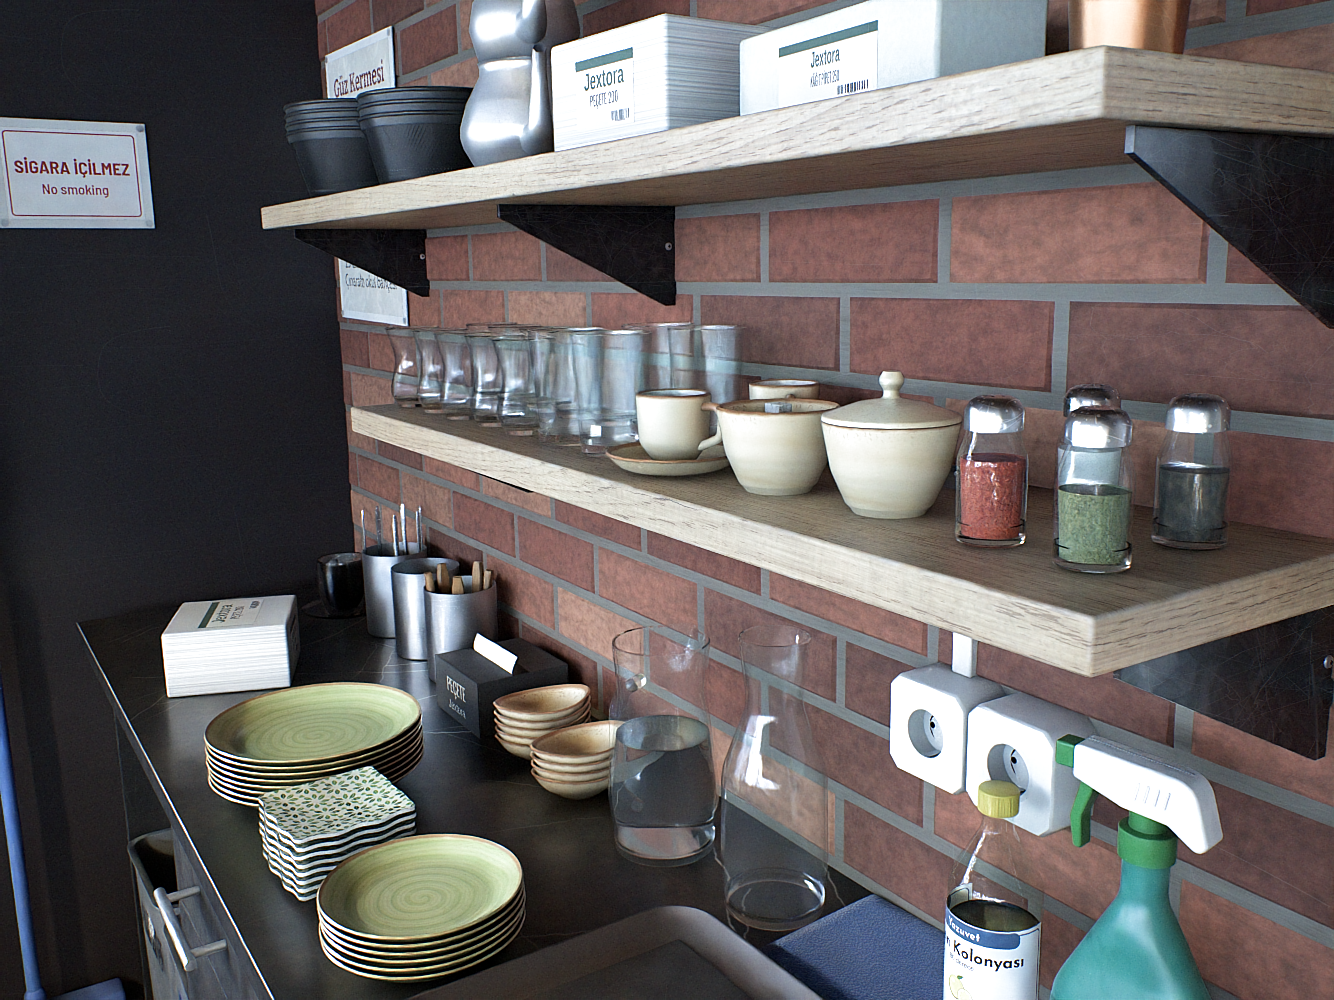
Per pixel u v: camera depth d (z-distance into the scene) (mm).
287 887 1079
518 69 1152
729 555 782
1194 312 734
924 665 979
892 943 982
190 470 2085
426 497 1906
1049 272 823
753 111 847
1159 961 698
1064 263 812
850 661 1056
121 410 2010
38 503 1964
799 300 1057
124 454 2023
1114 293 784
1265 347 699
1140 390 773
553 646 1570
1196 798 673
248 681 1611
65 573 2003
